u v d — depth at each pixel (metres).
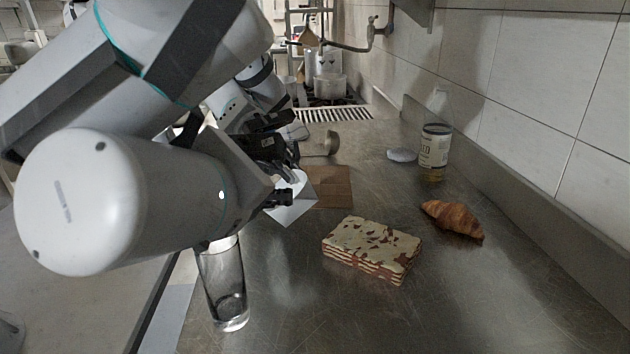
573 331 0.507
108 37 0.227
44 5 4.570
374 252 0.617
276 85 0.916
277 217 0.616
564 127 0.623
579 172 0.597
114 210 0.204
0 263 0.619
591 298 0.561
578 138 0.595
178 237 0.259
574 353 0.476
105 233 0.204
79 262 0.208
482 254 0.664
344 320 0.536
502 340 0.497
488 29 0.831
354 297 0.577
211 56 0.244
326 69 2.261
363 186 0.919
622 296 0.511
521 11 0.714
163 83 0.244
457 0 0.965
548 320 0.525
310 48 2.249
